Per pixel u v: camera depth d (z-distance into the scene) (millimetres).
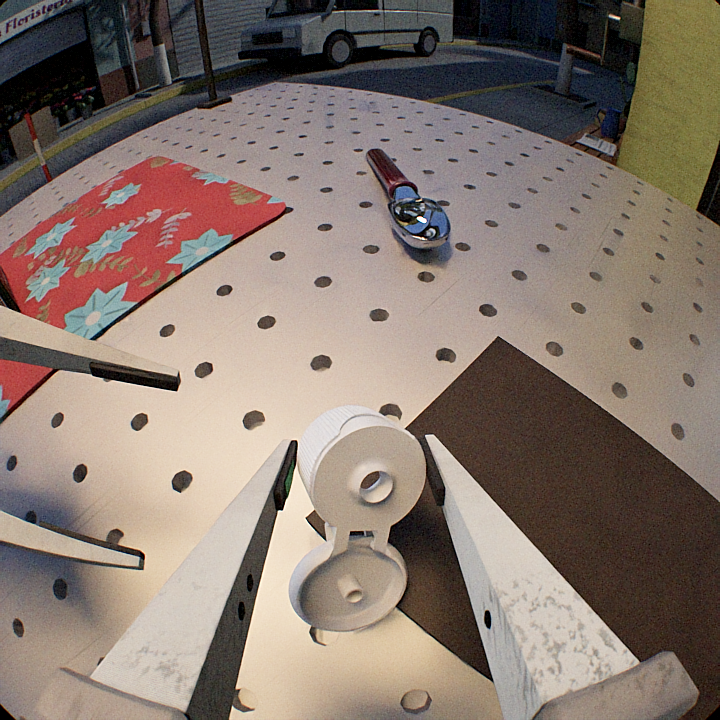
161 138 563
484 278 273
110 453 190
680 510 137
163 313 261
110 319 255
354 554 108
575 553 134
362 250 296
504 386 191
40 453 186
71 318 259
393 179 324
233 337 243
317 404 210
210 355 234
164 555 155
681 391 202
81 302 271
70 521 161
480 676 118
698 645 88
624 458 160
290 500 176
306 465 103
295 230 319
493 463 165
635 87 483
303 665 125
